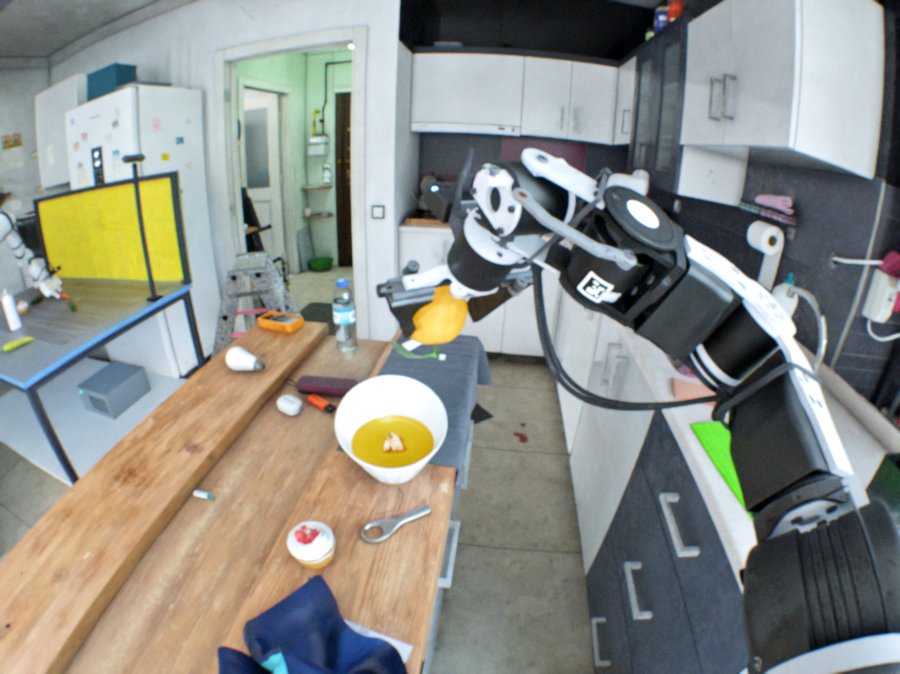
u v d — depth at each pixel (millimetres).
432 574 508
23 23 1182
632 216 252
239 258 2288
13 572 339
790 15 565
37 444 1313
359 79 1985
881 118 586
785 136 700
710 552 548
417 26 2216
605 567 1054
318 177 4360
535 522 1572
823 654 90
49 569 374
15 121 1827
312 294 3898
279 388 967
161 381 1938
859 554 113
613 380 1278
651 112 1612
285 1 1798
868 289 742
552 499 1690
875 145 624
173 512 570
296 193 4204
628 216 250
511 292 403
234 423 775
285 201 4114
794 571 136
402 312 369
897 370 771
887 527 108
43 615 306
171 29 1876
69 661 285
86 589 372
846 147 653
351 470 687
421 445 694
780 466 185
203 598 450
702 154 1331
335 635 378
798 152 711
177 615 414
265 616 399
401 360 1055
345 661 362
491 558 1409
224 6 1811
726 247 1512
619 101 2126
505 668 1008
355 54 1921
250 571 509
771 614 130
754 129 829
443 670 1001
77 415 1564
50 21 1348
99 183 1689
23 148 1995
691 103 1194
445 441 772
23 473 1367
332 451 728
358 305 2590
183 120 1919
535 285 345
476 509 1635
